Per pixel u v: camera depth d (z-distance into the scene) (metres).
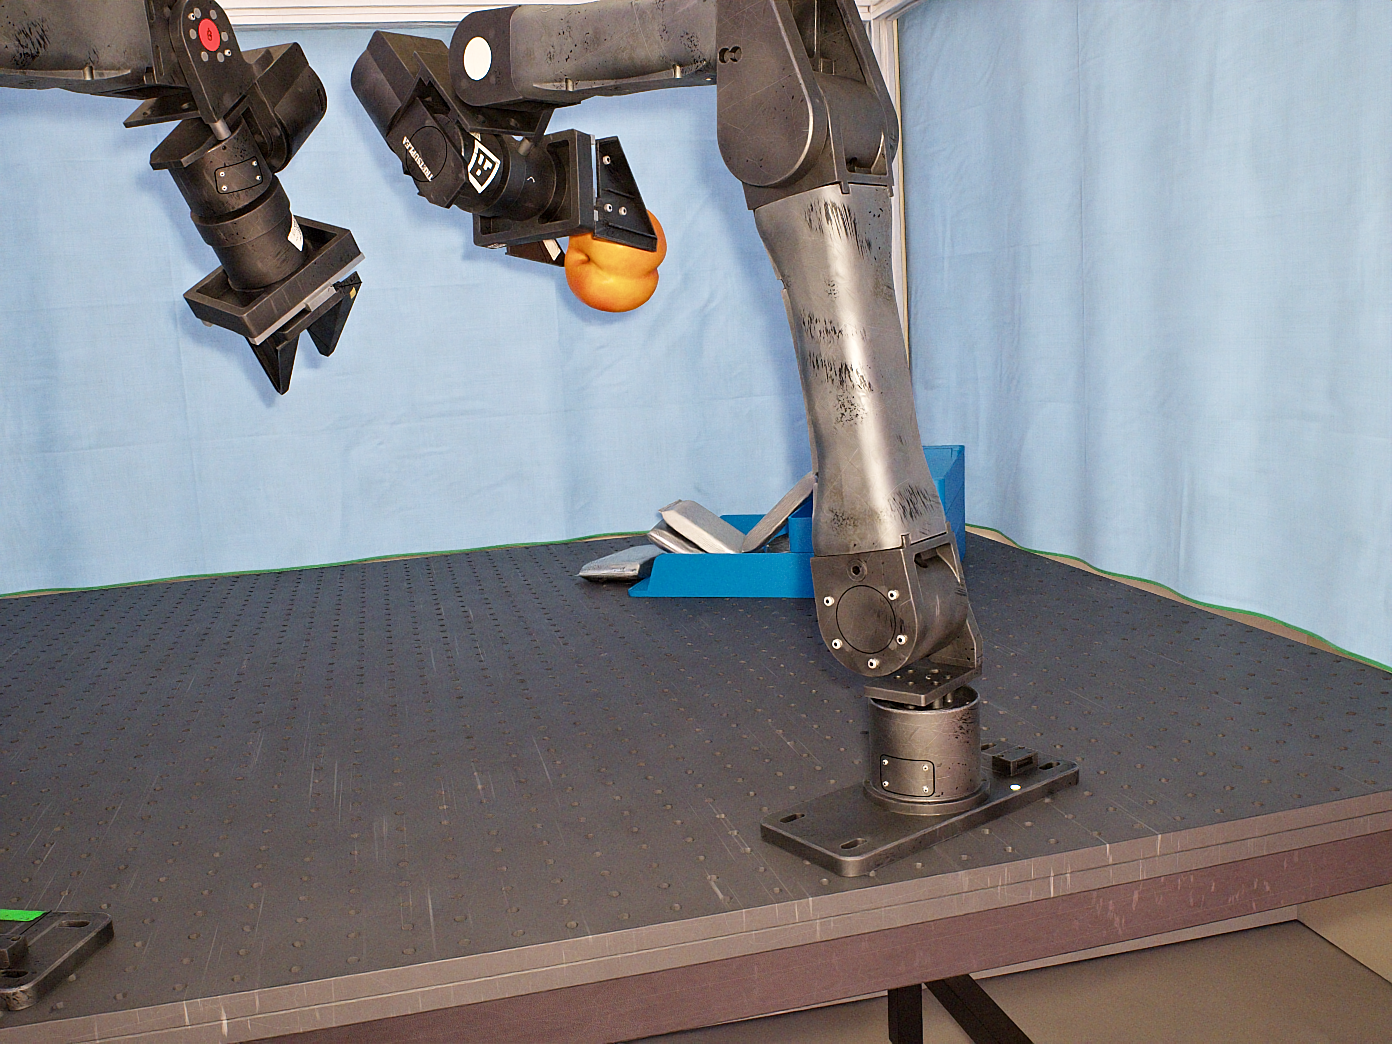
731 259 1.663
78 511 1.492
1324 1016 1.883
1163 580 1.202
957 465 1.337
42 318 1.455
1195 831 0.664
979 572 1.322
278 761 0.855
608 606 1.265
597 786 0.777
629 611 1.238
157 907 0.638
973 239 1.507
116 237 1.468
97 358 1.478
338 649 1.152
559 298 1.609
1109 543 1.268
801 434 1.720
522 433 1.619
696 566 1.276
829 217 0.656
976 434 1.555
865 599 0.682
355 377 1.566
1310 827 0.685
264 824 0.743
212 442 1.526
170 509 1.531
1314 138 0.946
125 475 1.507
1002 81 1.394
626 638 1.134
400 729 0.910
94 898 0.652
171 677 1.086
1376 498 0.908
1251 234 1.029
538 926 0.599
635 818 0.723
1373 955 1.985
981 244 1.495
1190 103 1.071
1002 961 0.659
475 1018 0.590
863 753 0.807
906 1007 1.818
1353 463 0.930
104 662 1.151
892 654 0.677
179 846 0.716
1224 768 0.743
